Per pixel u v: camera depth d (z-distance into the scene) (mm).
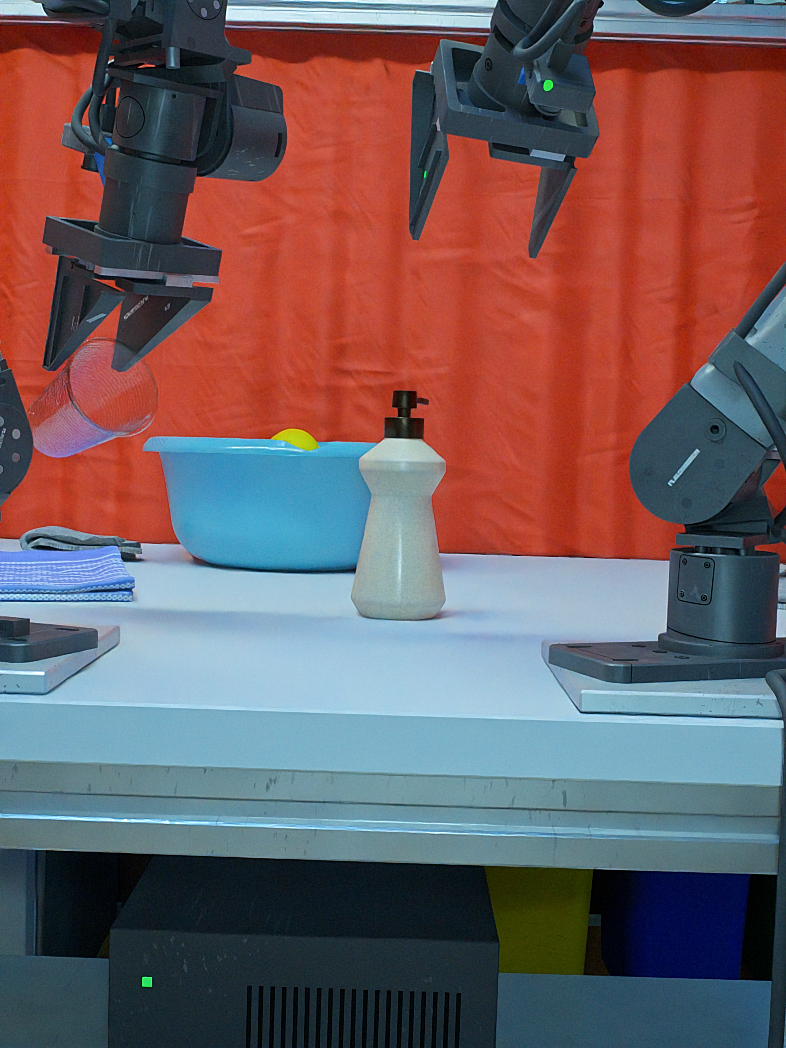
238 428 1709
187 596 1144
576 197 1698
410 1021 1161
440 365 1709
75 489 1720
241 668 786
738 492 741
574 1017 1554
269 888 1279
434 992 1160
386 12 1642
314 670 788
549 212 898
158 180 878
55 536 1438
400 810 694
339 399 1716
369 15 1634
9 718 672
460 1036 1162
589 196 1702
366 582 1034
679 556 757
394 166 1697
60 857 1994
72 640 745
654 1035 1512
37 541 1424
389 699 704
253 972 1161
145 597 1127
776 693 643
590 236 1706
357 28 1659
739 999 1620
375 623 1008
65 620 968
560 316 1700
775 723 672
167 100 865
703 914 2107
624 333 1704
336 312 1705
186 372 1718
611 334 1704
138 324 968
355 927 1182
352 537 1375
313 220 1699
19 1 1645
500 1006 1579
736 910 2110
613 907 2247
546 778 672
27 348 1708
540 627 1015
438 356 1708
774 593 751
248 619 1007
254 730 671
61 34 1694
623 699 681
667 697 681
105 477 1726
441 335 1707
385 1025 1162
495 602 1174
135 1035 1165
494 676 787
